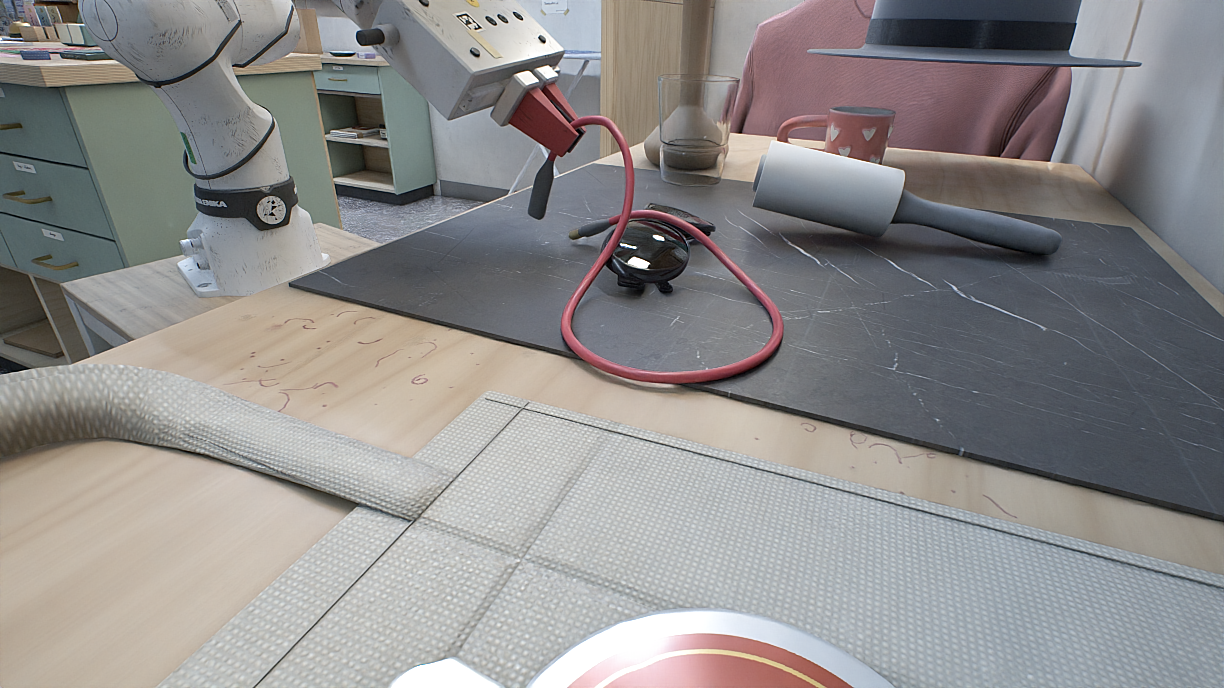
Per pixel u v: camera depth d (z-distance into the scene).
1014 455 0.236
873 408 0.263
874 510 0.207
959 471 0.231
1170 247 0.493
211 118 0.731
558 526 0.197
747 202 0.566
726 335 0.322
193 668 0.151
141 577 0.179
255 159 0.777
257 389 0.270
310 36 3.565
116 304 0.793
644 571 0.181
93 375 0.233
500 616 0.167
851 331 0.329
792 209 0.465
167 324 0.746
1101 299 0.378
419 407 0.261
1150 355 0.313
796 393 0.272
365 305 0.350
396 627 0.163
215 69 0.703
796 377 0.285
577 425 0.246
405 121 3.521
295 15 0.809
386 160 3.964
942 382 0.284
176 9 0.651
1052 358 0.307
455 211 3.587
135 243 1.255
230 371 0.283
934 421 0.255
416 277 0.383
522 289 0.370
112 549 0.188
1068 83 0.826
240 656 0.154
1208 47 0.508
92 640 0.161
